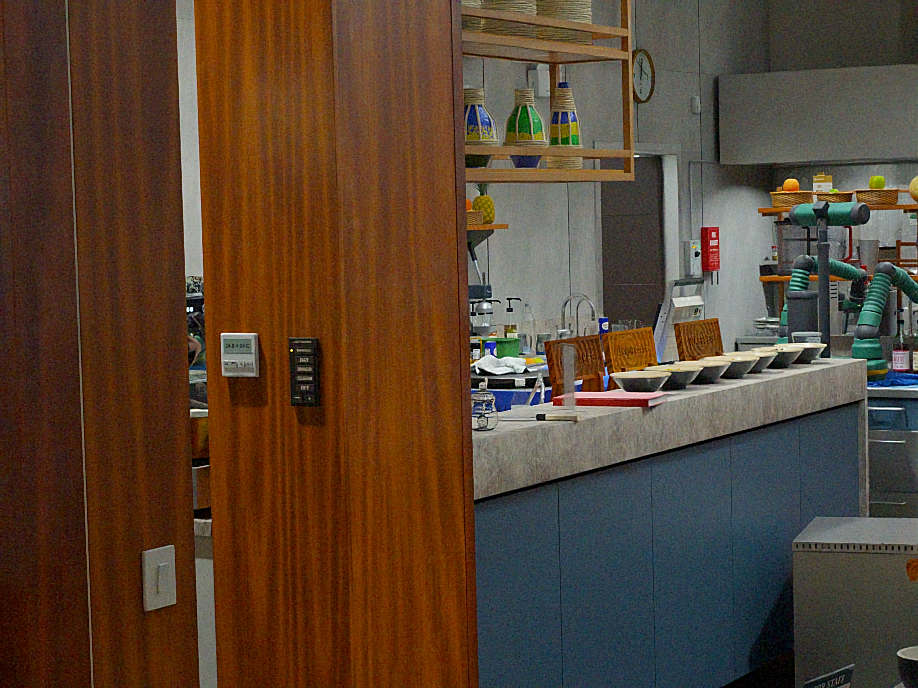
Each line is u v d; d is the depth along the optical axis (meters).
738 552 7.309
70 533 2.914
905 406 9.315
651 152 12.778
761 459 7.480
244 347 5.173
